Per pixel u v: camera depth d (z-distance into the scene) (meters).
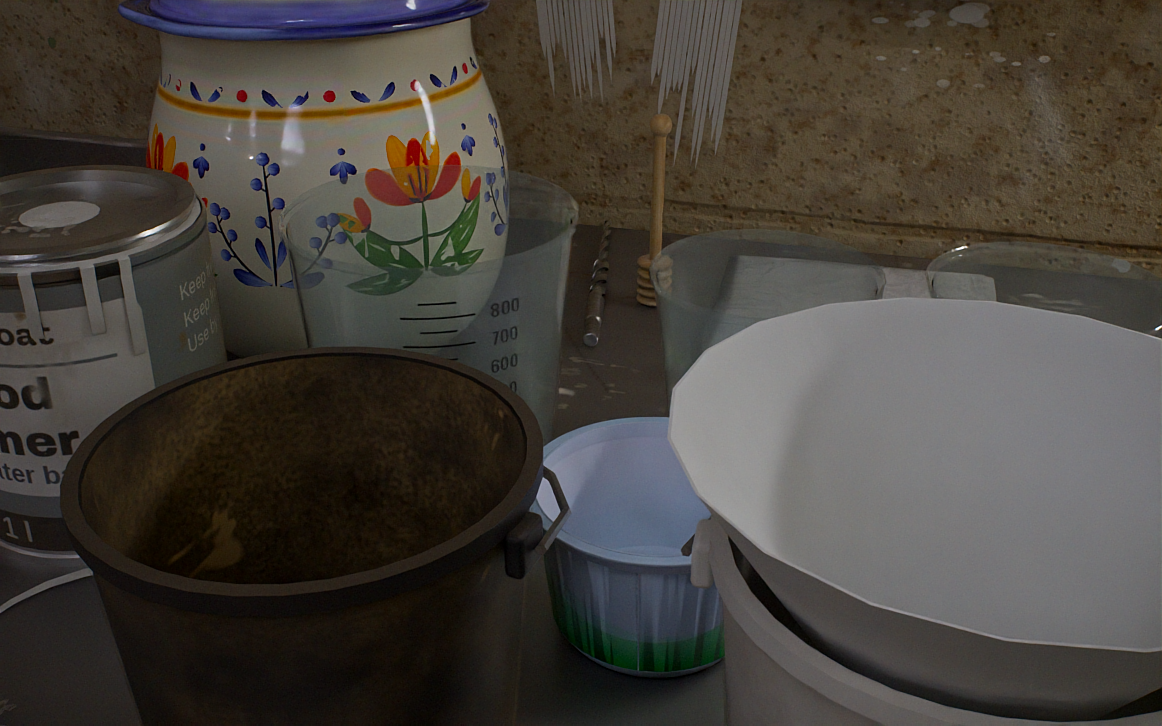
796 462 0.340
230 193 0.563
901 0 0.715
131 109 0.899
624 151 0.803
